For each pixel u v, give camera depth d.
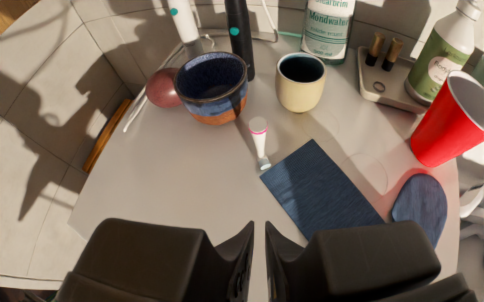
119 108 0.713
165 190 0.239
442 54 0.179
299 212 0.210
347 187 0.216
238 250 0.071
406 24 0.247
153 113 0.302
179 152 0.263
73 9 0.418
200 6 0.364
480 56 0.201
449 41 0.160
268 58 0.335
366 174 0.223
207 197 0.231
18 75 0.327
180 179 0.245
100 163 0.269
